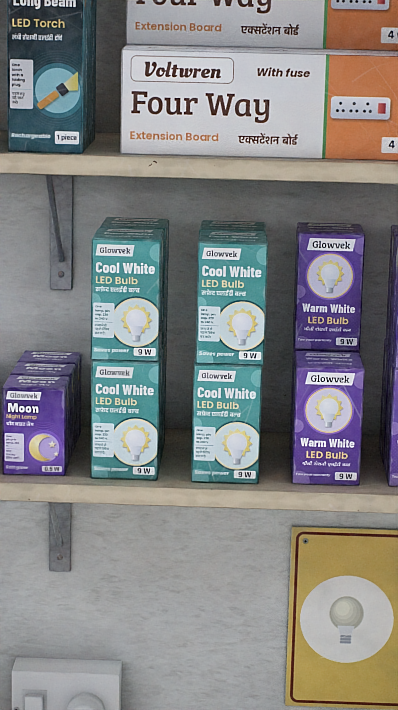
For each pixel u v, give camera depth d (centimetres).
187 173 147.3
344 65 146.3
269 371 171.6
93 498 154.3
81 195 168.2
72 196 167.9
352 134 147.6
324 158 148.2
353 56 146.1
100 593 177.7
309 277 158.0
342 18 150.8
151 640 178.7
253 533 175.6
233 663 178.9
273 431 173.0
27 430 155.5
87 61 149.8
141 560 176.7
